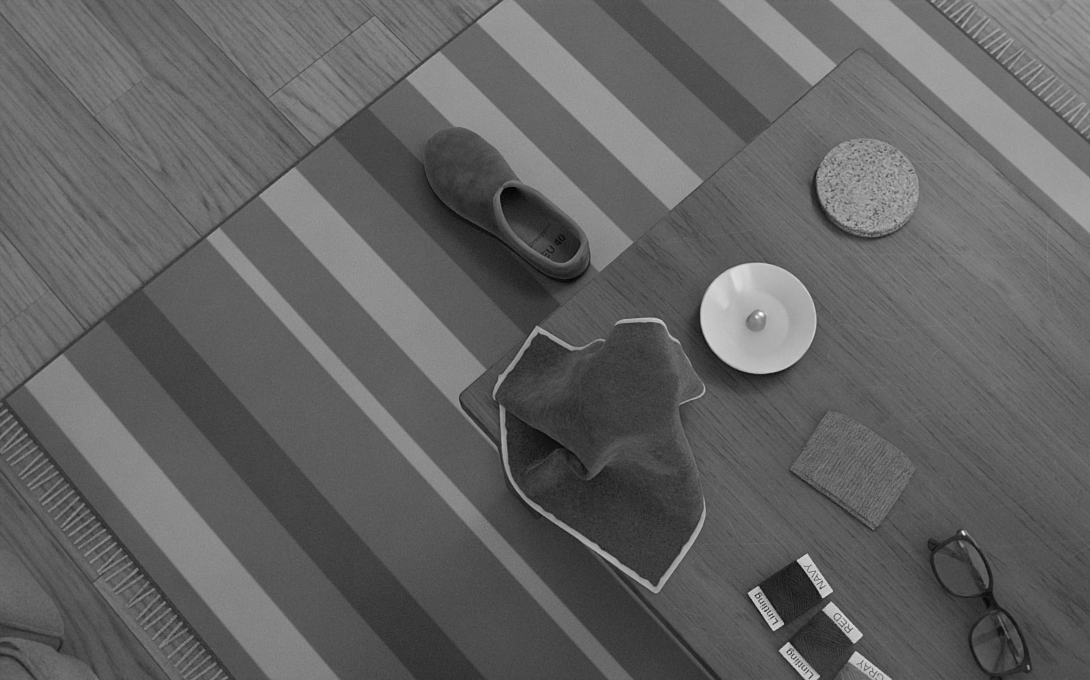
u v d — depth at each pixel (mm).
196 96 1823
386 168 1784
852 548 1204
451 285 1735
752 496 1218
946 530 1208
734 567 1199
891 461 1221
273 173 1788
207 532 1642
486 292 1732
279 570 1628
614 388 1151
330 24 1854
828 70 1824
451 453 1670
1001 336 1261
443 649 1600
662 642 1601
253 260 1747
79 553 1640
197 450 1673
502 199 1757
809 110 1332
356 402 1690
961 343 1260
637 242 1291
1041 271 1280
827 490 1214
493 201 1687
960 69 1824
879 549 1203
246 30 1852
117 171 1790
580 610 1613
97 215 1772
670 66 1827
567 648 1600
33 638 1363
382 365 1704
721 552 1203
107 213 1773
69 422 1684
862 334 1263
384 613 1613
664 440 1152
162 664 1601
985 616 1164
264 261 1746
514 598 1617
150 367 1705
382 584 1623
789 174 1311
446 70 1827
